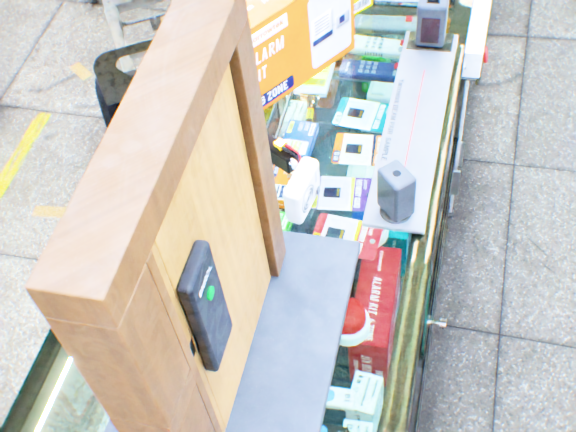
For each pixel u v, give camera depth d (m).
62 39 2.992
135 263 0.574
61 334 0.590
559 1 2.840
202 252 0.713
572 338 2.025
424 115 1.234
